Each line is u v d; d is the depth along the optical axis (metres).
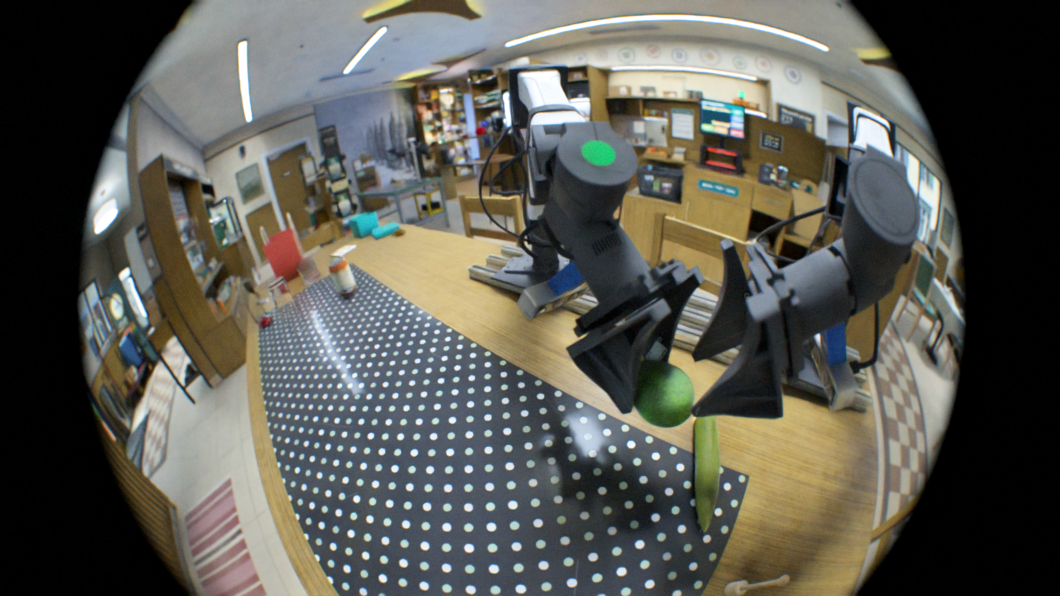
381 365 0.501
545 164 0.231
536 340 0.528
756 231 1.786
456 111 6.023
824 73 1.068
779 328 0.104
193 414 1.022
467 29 2.596
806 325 0.116
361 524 0.244
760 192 1.251
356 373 0.485
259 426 0.355
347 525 0.238
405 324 0.608
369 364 0.505
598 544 0.224
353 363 0.509
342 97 3.957
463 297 0.680
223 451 0.867
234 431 1.024
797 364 0.123
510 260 0.718
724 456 0.276
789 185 1.379
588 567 0.201
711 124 1.529
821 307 0.106
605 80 3.622
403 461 0.333
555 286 0.295
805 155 1.153
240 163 2.838
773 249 1.457
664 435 0.329
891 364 0.664
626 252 0.218
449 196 5.155
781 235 1.275
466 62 4.277
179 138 0.942
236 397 1.275
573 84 3.528
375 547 0.219
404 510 0.270
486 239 3.081
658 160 2.118
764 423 0.293
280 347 0.569
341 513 0.252
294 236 0.939
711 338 0.222
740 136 1.408
